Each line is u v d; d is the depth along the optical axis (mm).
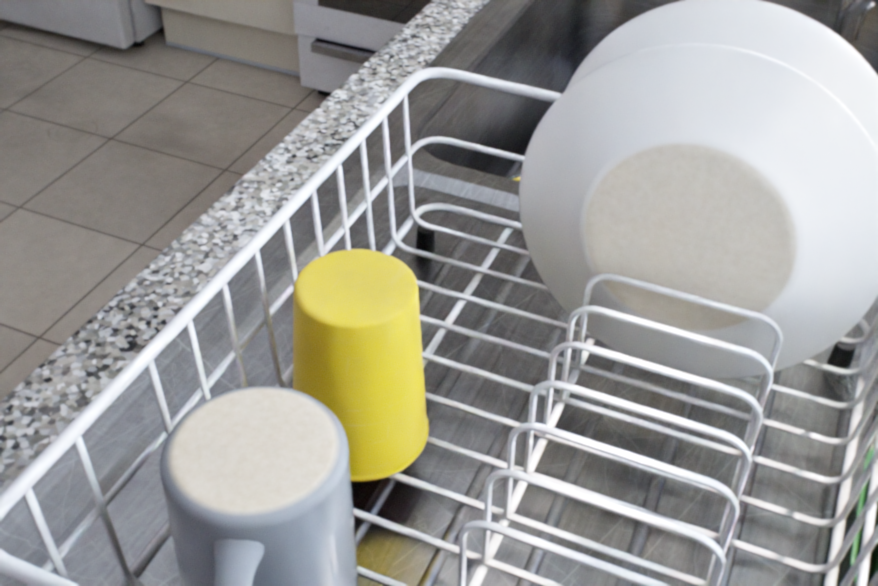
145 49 2920
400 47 956
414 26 992
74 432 413
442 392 610
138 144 2526
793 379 631
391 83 902
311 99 2724
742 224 507
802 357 551
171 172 2434
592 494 524
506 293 685
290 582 416
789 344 545
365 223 745
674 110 498
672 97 498
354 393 492
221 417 428
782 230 501
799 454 583
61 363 618
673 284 540
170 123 2608
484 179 783
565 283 581
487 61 957
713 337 550
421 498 551
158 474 559
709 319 542
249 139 2559
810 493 561
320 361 485
